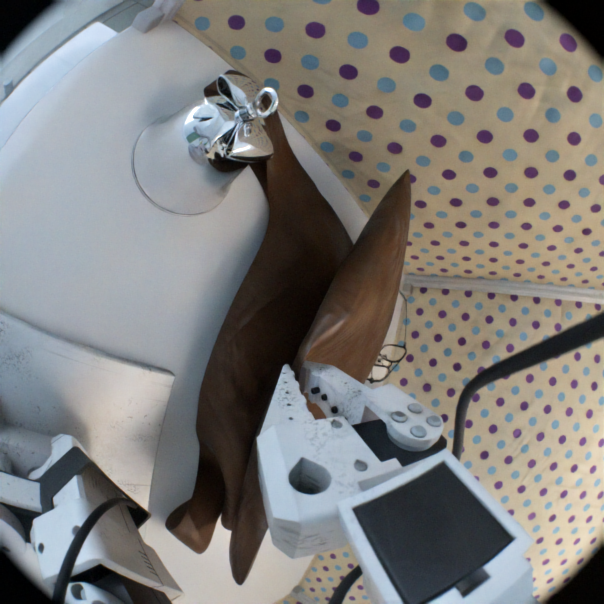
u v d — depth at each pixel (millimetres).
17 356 75
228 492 166
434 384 408
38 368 86
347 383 123
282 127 204
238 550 93
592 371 212
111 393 122
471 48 85
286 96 194
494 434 303
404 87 148
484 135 155
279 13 104
